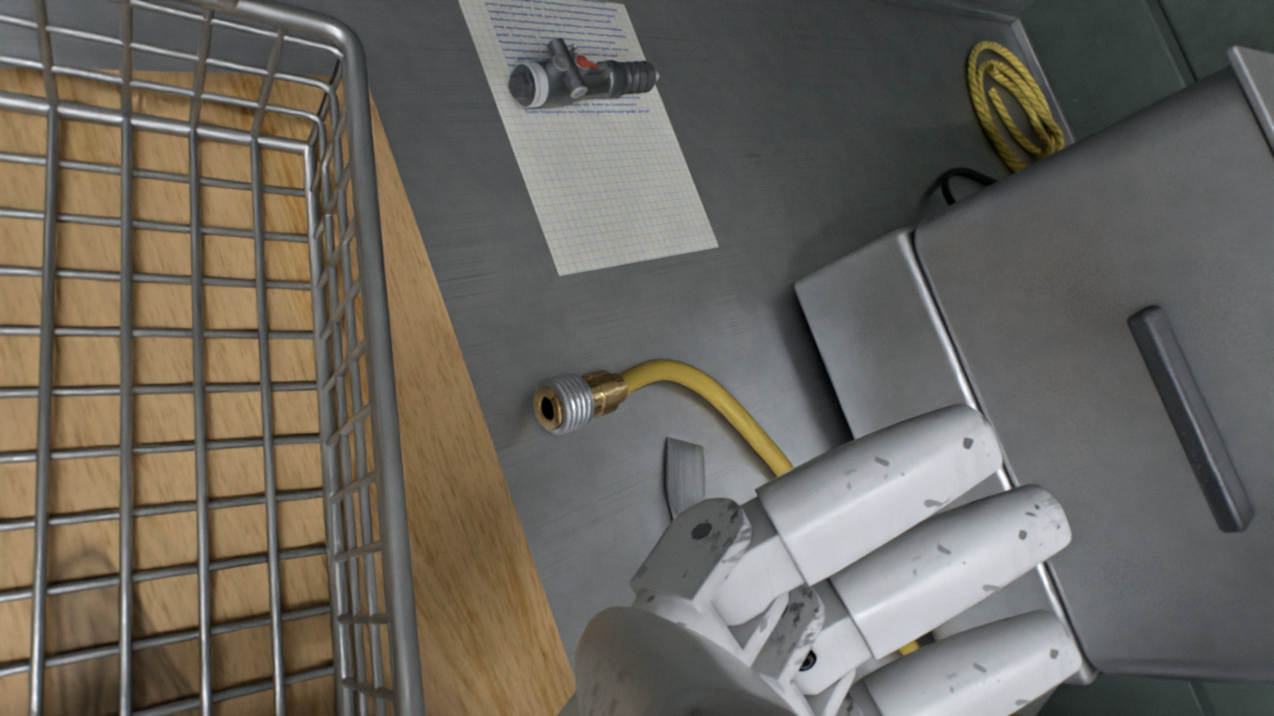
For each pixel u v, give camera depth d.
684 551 0.090
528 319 0.365
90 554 0.239
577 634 0.330
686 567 0.087
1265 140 0.280
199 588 0.248
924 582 0.096
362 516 0.241
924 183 0.640
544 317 0.371
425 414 0.317
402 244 0.335
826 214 0.541
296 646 0.264
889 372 0.429
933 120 0.686
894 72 0.670
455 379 0.330
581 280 0.392
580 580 0.339
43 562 0.226
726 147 0.496
